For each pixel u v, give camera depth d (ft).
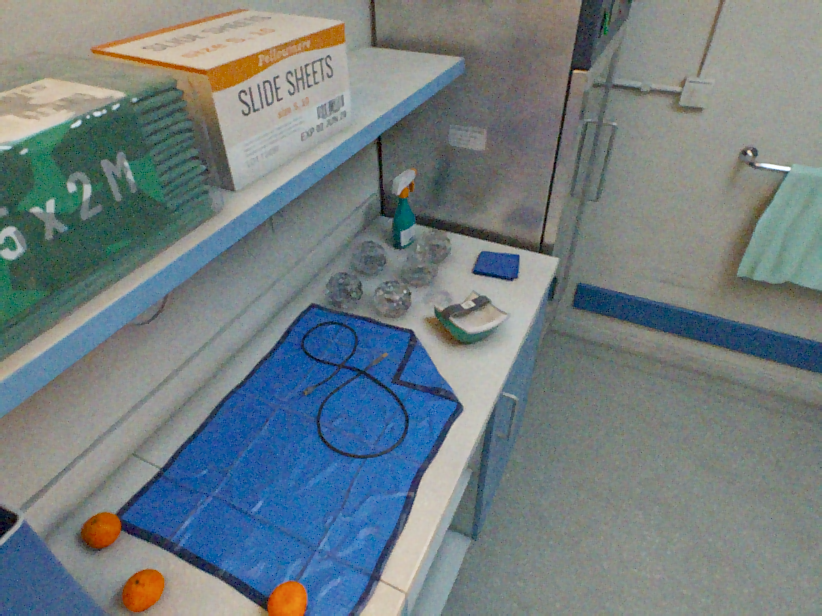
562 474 6.593
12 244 1.583
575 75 4.175
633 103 6.166
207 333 3.846
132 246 2.023
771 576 5.620
